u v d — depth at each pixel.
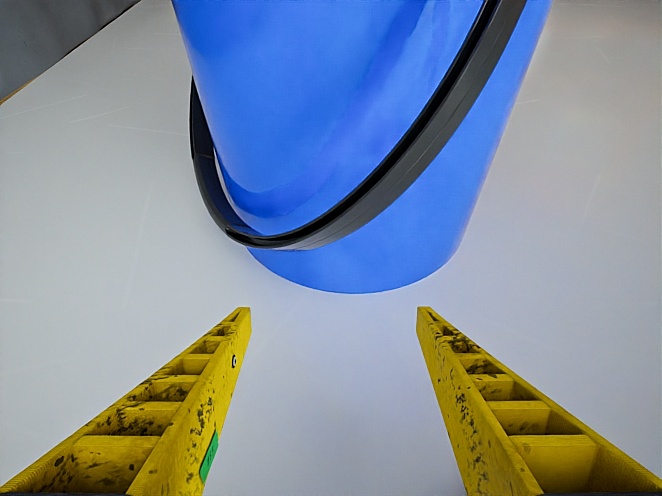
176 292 0.327
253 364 0.283
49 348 0.291
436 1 0.175
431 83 0.203
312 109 0.213
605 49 0.697
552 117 0.528
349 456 0.241
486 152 0.269
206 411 0.088
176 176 0.438
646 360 0.284
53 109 0.546
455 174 0.260
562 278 0.337
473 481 0.081
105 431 0.076
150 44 0.714
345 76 0.197
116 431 0.078
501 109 0.246
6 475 0.233
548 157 0.462
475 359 0.099
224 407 0.103
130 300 0.322
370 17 0.177
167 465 0.067
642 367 0.280
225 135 0.263
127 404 0.080
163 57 0.672
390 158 0.177
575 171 0.443
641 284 0.332
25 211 0.398
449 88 0.162
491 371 0.097
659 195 0.414
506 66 0.219
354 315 0.311
